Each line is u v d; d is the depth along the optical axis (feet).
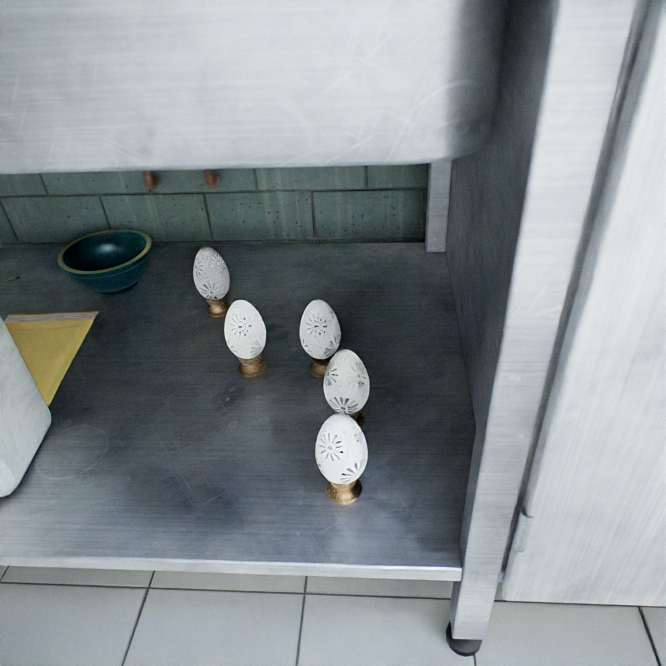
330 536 1.886
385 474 2.076
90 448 2.244
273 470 2.115
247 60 1.010
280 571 1.842
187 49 1.004
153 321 2.909
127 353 2.711
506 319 1.154
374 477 2.068
